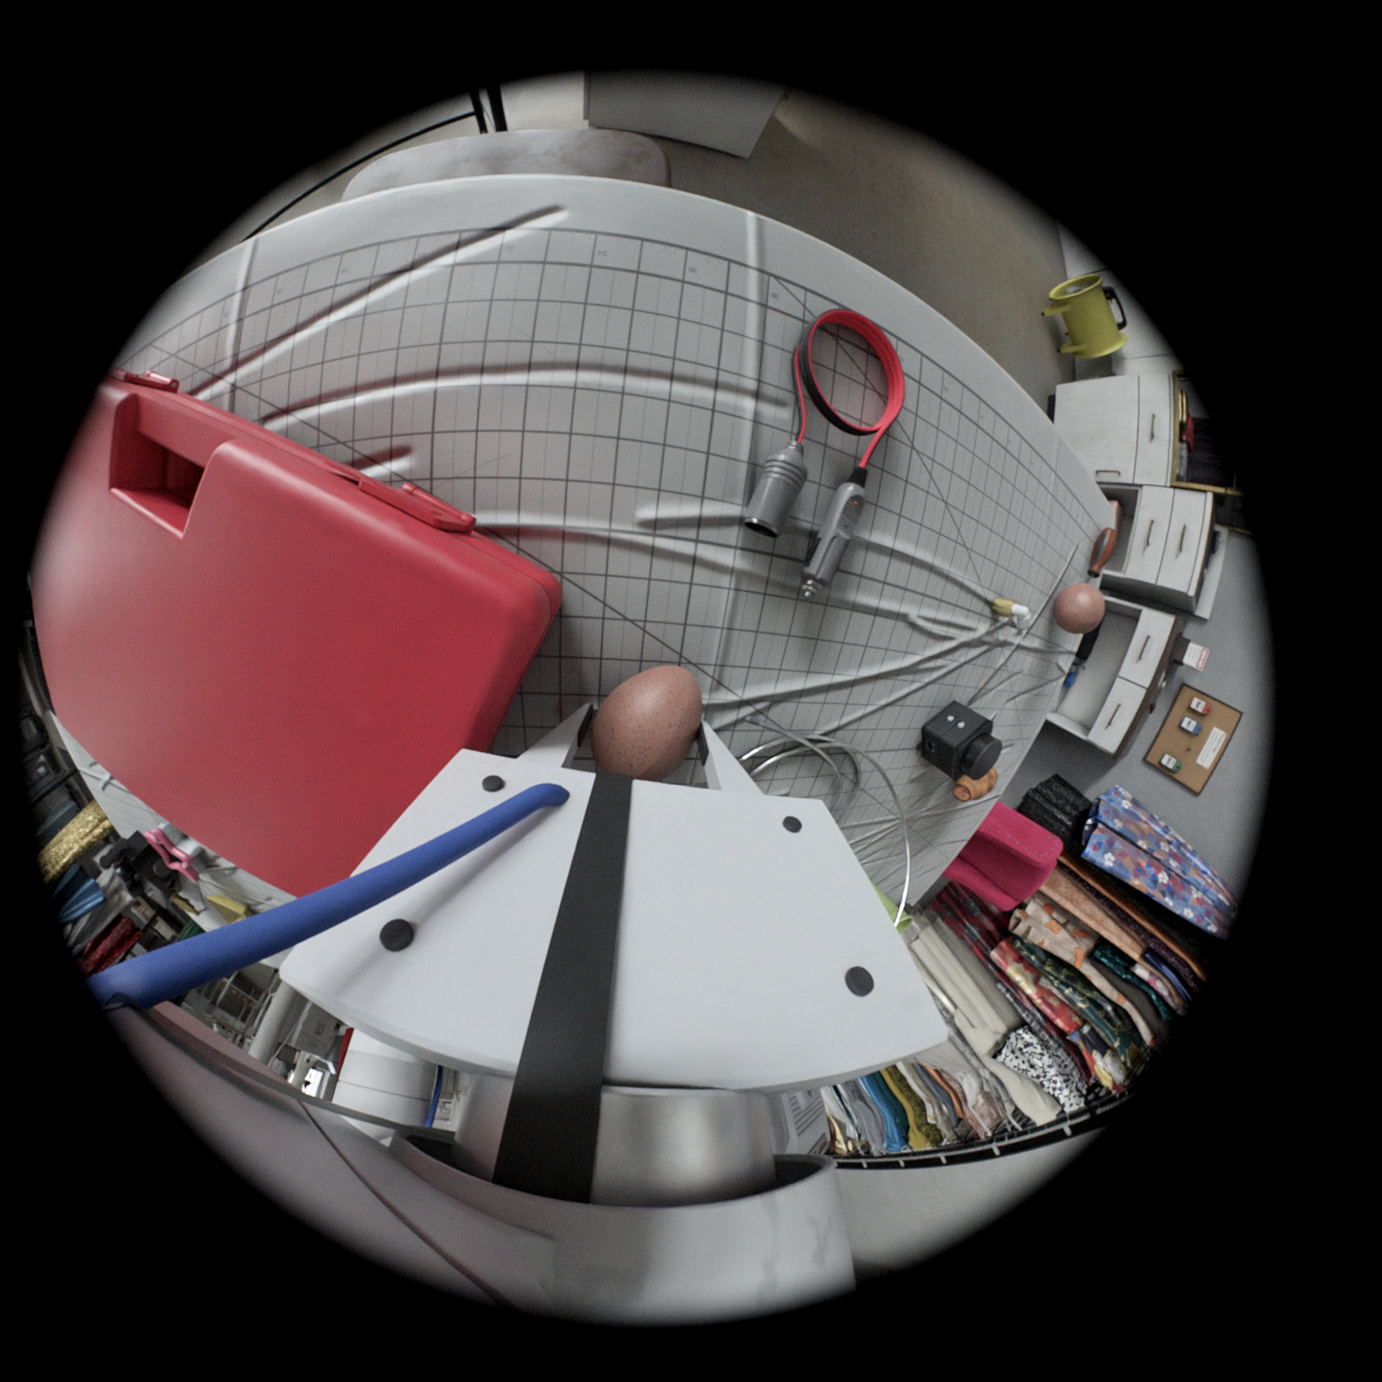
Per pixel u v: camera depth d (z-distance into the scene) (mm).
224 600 71
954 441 156
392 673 97
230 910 261
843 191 407
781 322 119
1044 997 759
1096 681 1021
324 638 87
